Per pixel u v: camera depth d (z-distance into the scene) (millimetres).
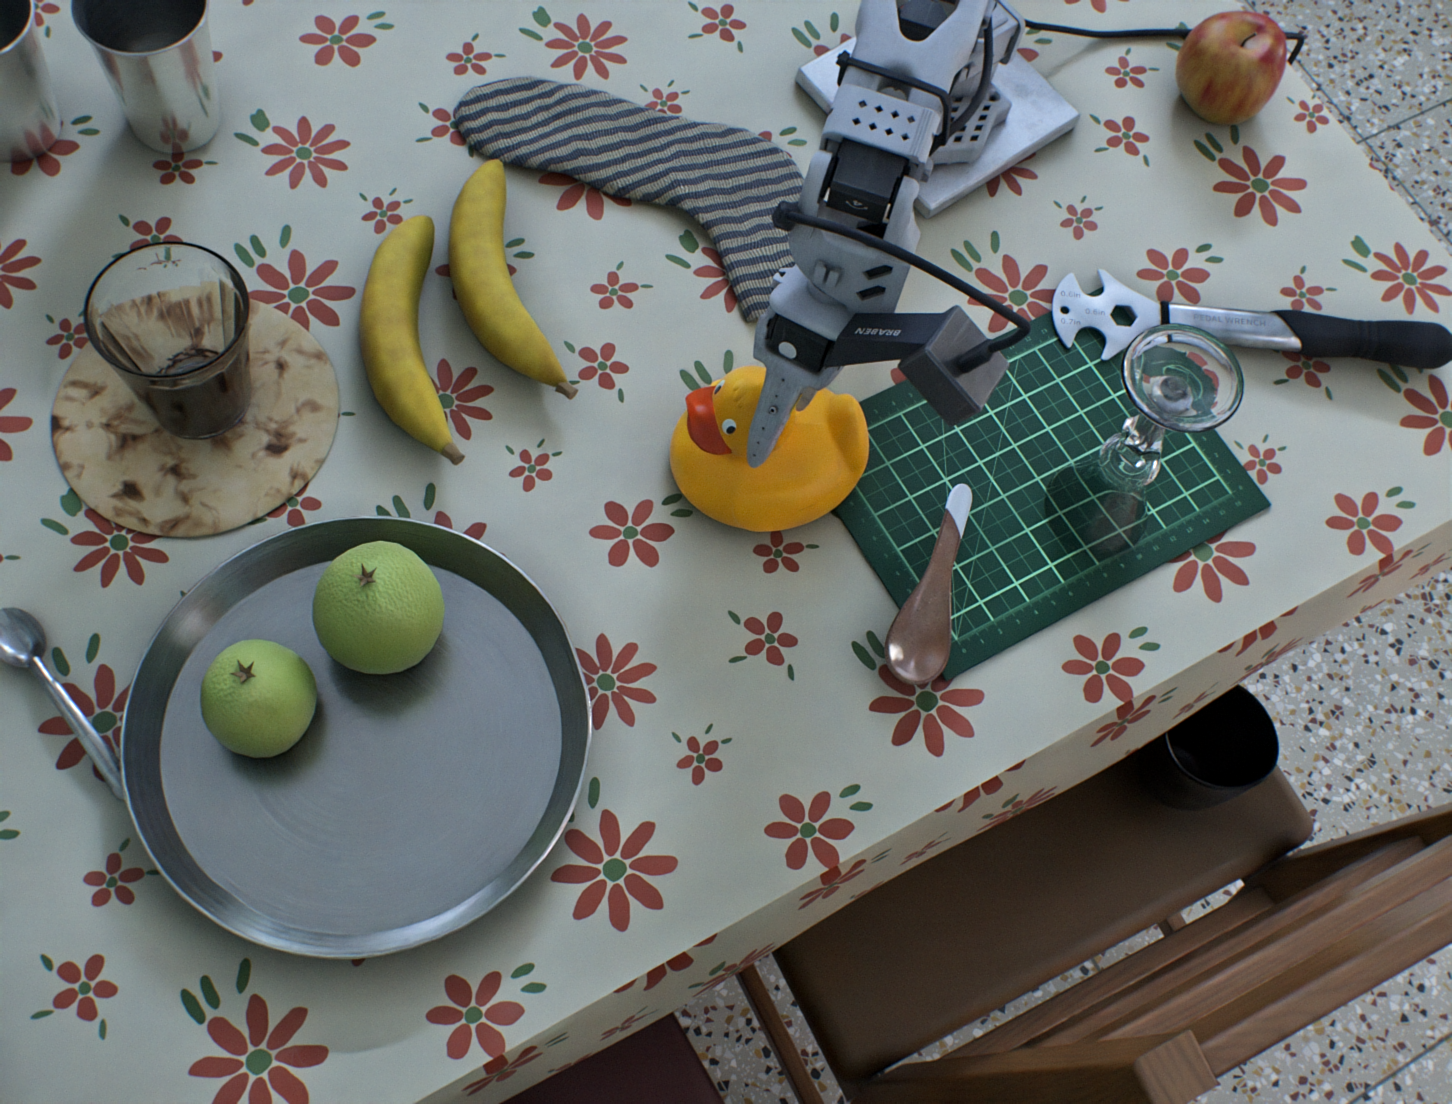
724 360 1011
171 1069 813
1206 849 1221
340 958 821
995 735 929
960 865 1197
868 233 831
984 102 1075
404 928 849
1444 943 736
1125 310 1053
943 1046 1603
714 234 1040
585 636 928
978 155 1075
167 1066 814
